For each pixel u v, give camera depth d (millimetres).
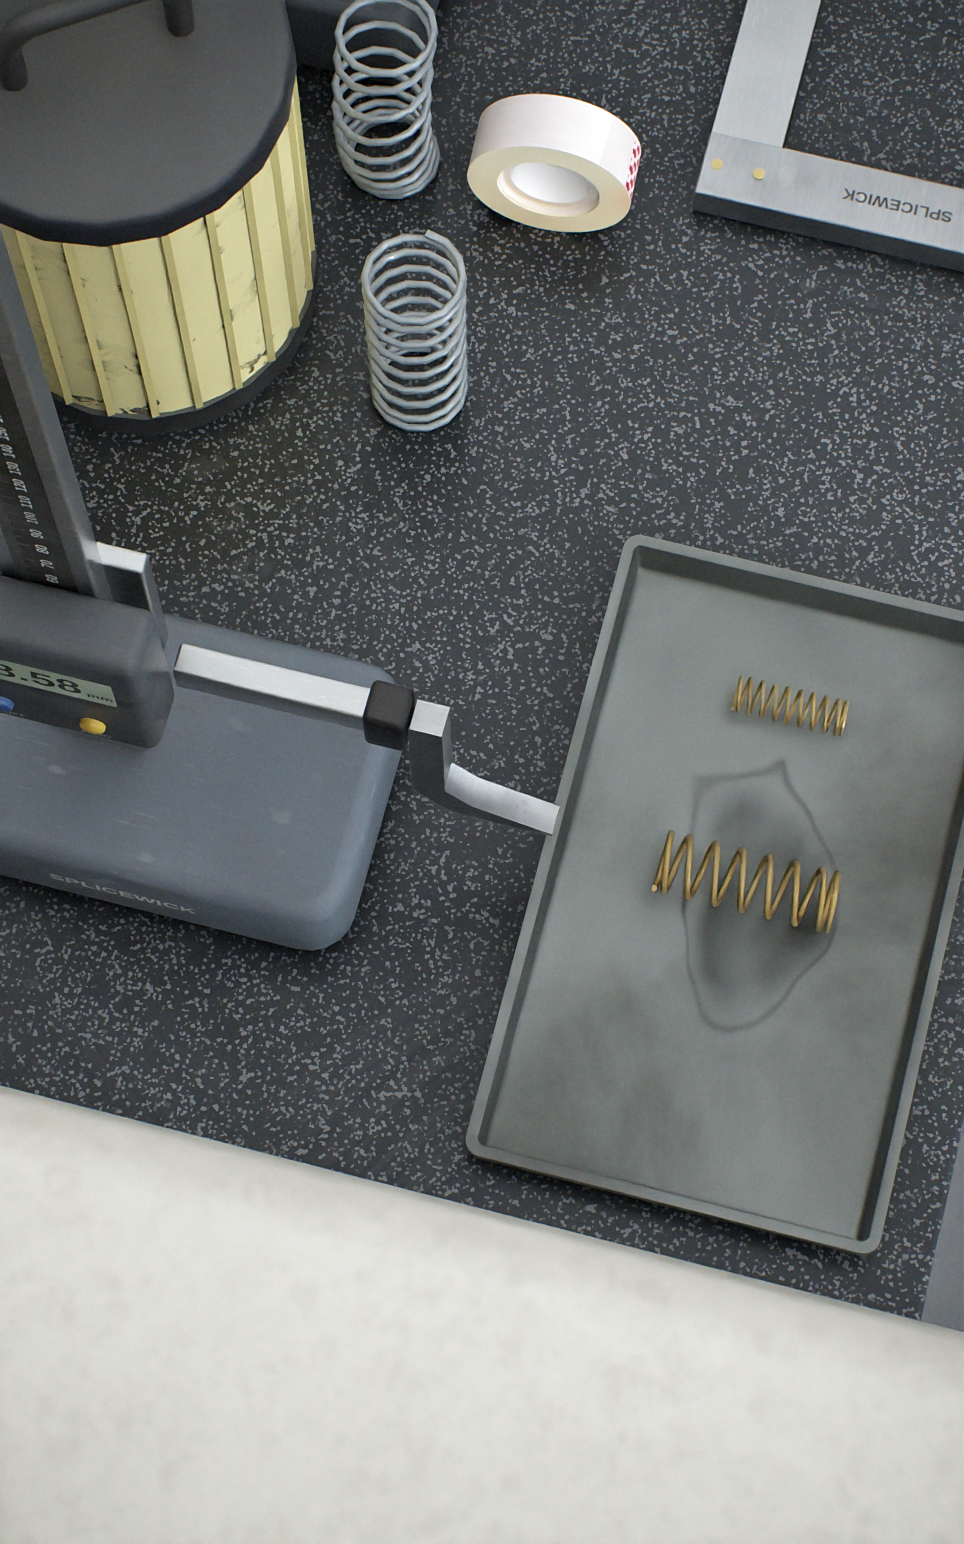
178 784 944
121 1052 959
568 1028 960
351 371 1031
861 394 1028
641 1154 947
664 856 954
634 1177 945
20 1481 290
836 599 994
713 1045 958
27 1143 301
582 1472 290
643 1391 293
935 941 954
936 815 981
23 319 687
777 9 1068
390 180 1053
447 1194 945
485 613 1004
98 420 1016
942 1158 948
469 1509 289
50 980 966
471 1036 960
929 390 1028
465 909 973
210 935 970
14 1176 299
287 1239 297
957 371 1030
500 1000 964
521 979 953
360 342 1034
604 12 1073
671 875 970
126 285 927
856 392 1028
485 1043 960
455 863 978
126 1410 292
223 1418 292
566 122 999
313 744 948
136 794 943
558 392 1028
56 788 943
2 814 941
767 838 978
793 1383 293
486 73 1065
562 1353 294
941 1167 947
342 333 1035
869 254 1044
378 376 998
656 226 1047
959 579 1007
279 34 910
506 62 1067
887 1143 937
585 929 969
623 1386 293
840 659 997
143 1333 294
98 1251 297
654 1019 960
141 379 989
